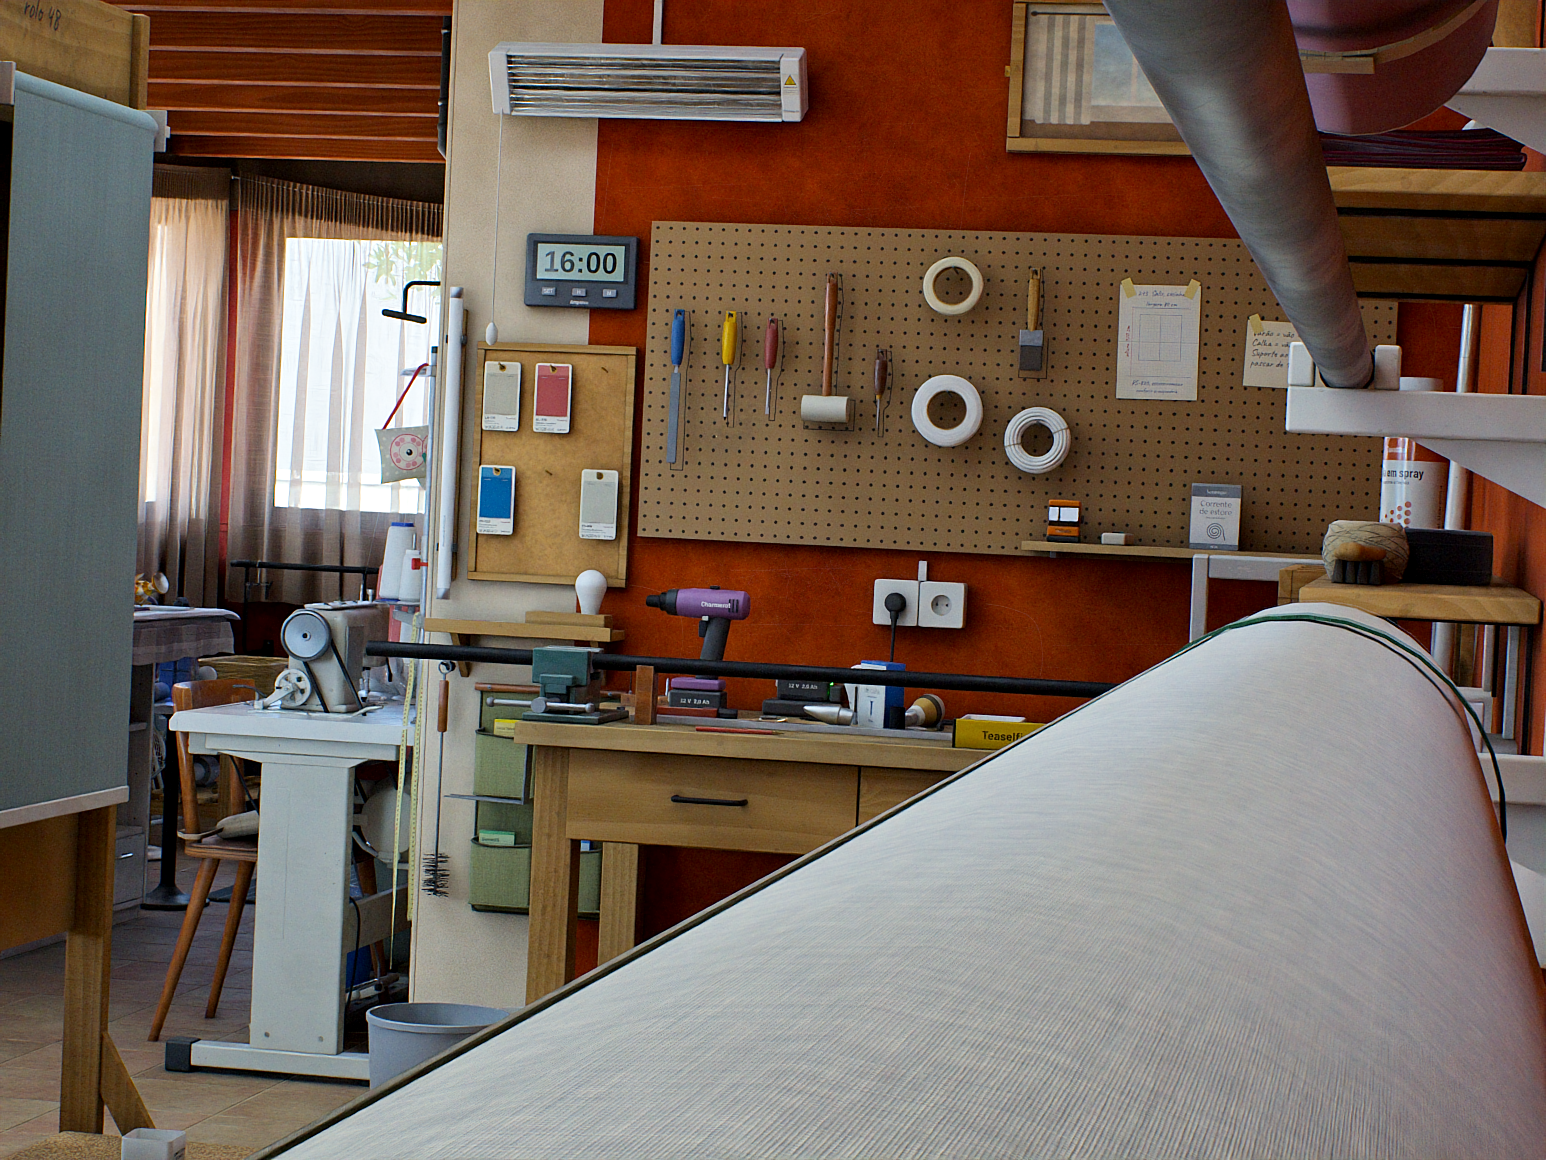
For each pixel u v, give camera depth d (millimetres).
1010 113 5992
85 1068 4767
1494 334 4734
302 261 12373
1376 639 1153
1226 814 402
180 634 8897
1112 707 616
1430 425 1516
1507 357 3963
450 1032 5609
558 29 6180
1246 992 272
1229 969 281
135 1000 7784
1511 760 1512
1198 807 402
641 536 6164
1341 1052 269
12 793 4290
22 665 4301
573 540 6178
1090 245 5969
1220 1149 206
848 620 6090
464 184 6220
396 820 6768
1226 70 472
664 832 5526
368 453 12326
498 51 6081
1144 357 5951
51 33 4450
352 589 12344
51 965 8264
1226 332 5924
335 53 8892
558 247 6159
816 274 6069
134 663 8573
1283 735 559
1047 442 5990
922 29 6045
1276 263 809
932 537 6034
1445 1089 291
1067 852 330
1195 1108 216
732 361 6056
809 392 6075
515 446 6197
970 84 6030
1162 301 5943
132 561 4653
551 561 6187
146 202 4635
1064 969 253
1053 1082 207
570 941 5600
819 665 6102
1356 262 3169
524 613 6211
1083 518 5914
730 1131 175
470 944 6242
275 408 12392
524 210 6198
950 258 5973
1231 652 845
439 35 8750
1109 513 5970
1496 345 4573
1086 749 480
